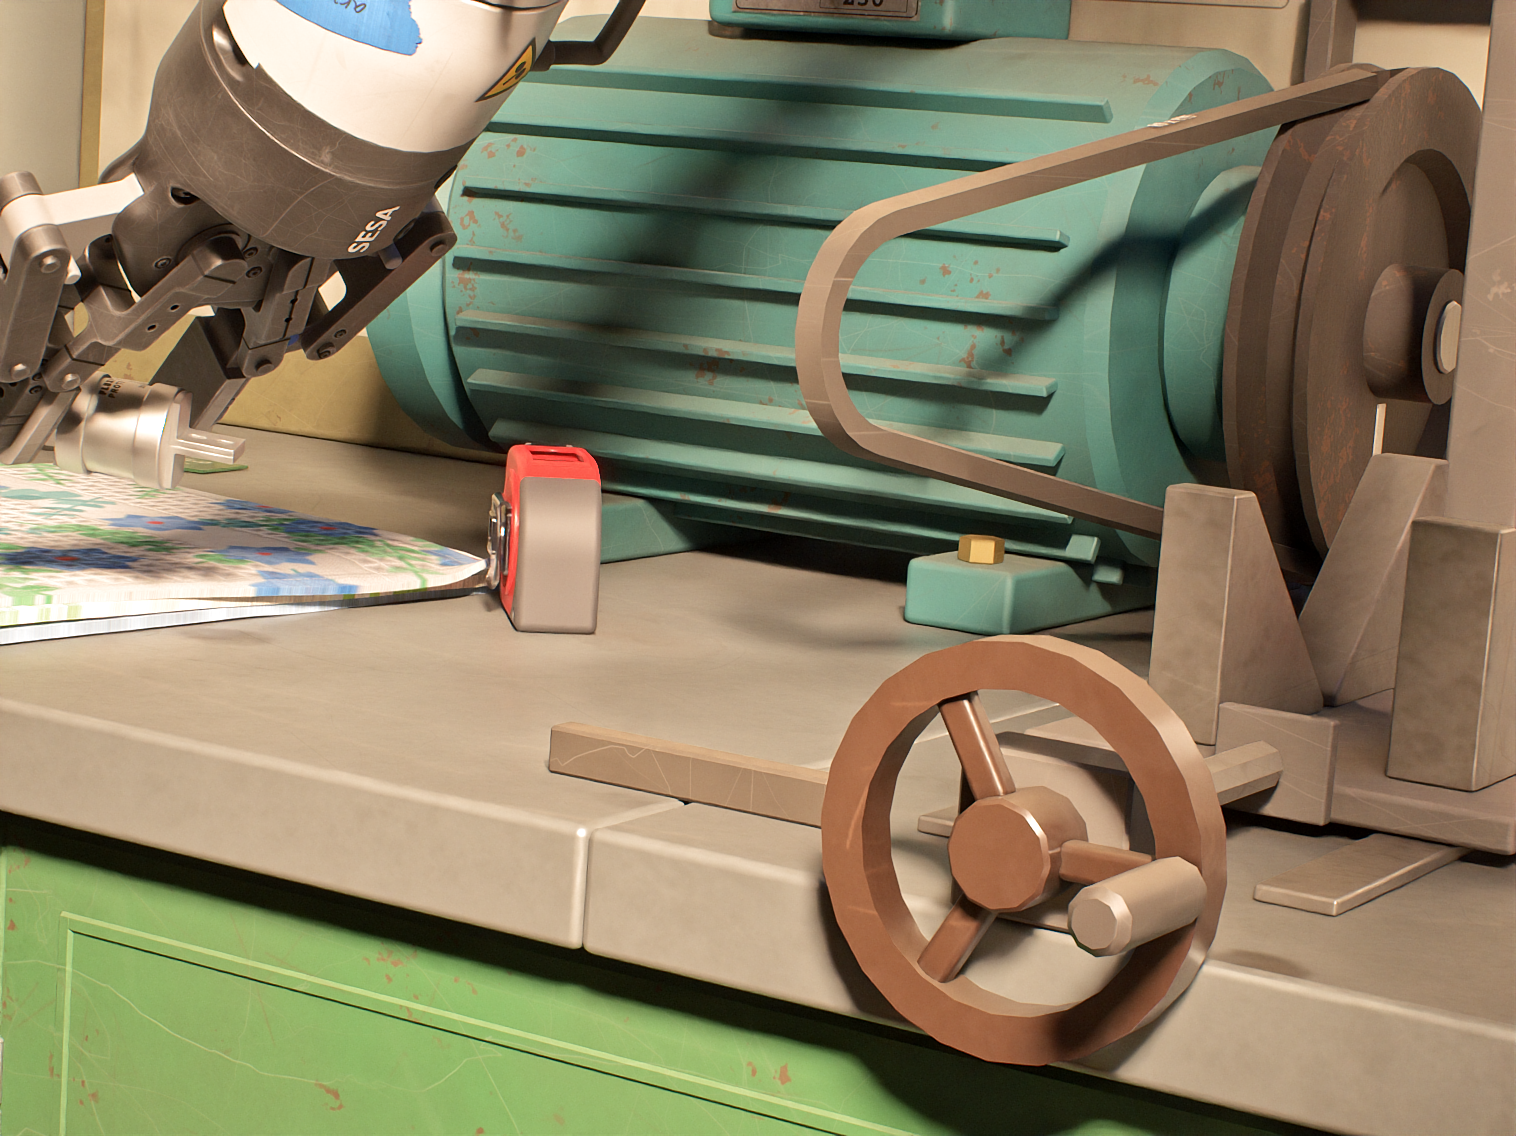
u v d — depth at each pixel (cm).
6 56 149.9
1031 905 64.7
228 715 81.9
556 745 77.5
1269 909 69.2
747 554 117.9
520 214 111.0
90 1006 83.5
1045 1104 68.7
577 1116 75.4
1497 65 90.1
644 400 109.5
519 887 73.4
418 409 118.5
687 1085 73.5
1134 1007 63.5
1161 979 63.1
